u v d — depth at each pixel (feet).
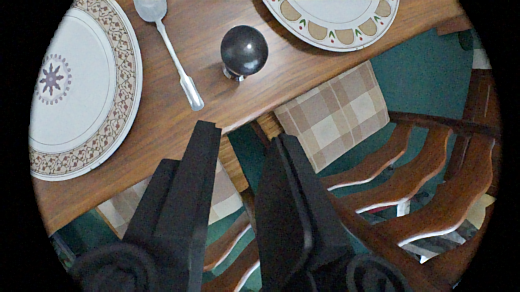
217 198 1.804
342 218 1.374
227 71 0.889
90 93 0.784
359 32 1.007
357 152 4.121
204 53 0.903
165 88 0.885
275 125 2.024
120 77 0.785
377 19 1.021
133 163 0.897
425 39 4.177
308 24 0.939
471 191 1.117
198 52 0.896
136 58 0.772
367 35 1.012
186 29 0.869
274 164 0.189
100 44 0.762
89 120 0.799
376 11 1.021
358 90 1.976
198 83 0.916
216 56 0.918
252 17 0.929
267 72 0.985
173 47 0.868
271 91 1.003
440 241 1.847
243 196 1.973
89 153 0.787
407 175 1.522
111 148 0.797
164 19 0.840
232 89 0.957
